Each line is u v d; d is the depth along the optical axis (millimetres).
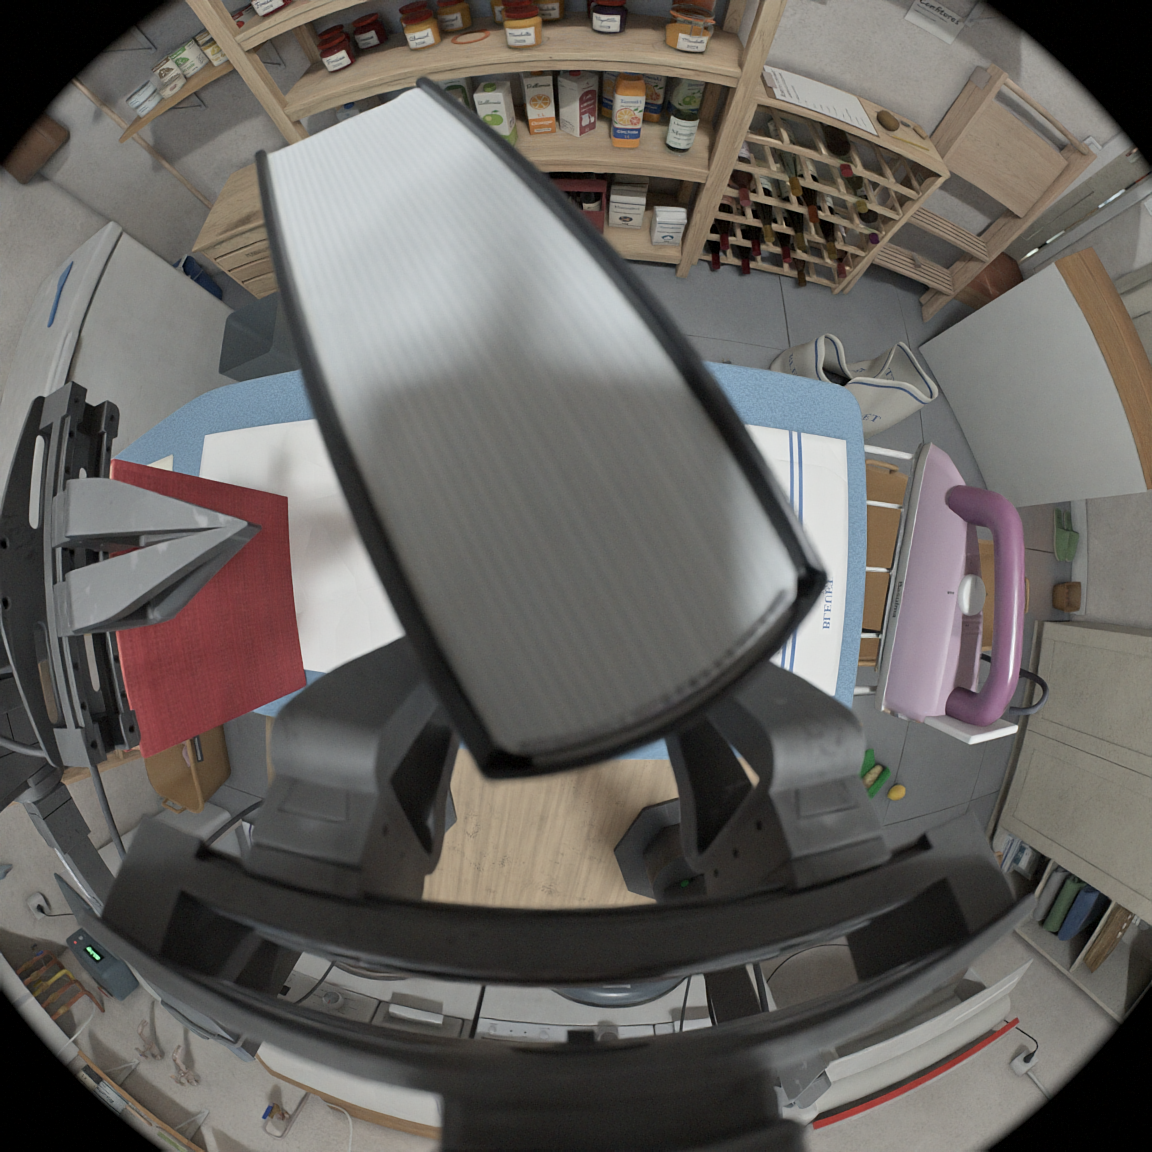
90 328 535
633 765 556
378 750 57
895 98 463
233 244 808
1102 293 468
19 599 69
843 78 475
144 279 658
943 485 326
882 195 871
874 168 767
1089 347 532
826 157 650
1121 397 498
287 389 371
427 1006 623
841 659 370
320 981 327
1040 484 976
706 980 314
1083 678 915
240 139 627
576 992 683
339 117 599
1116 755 654
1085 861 624
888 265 1030
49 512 79
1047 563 1268
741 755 70
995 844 1189
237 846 1343
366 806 54
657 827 549
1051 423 818
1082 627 959
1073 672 976
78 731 80
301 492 370
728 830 72
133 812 1096
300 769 54
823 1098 414
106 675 104
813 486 362
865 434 1194
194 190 723
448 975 51
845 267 1098
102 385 641
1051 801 931
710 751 98
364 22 343
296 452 368
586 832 560
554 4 374
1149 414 476
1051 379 737
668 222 1029
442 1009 623
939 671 308
